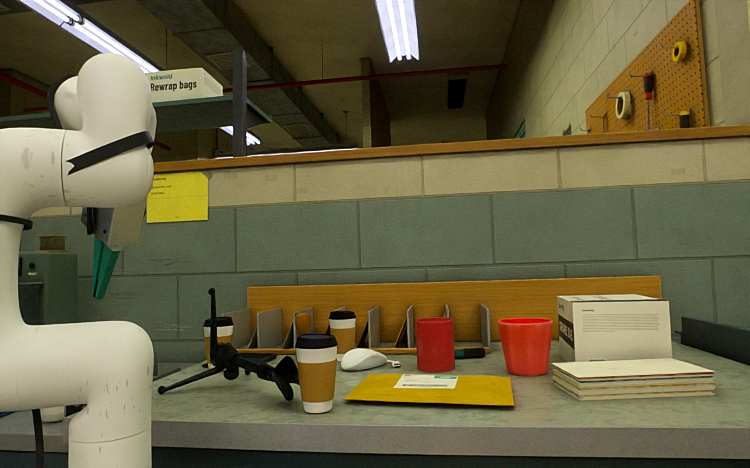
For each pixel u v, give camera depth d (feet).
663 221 4.360
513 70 17.126
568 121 10.423
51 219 5.270
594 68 8.601
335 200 4.815
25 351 1.484
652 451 1.963
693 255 4.305
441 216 4.655
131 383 1.596
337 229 4.794
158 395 2.758
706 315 4.259
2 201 1.519
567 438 2.015
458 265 4.603
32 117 6.082
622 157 4.447
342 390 2.772
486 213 4.595
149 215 5.089
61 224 5.248
